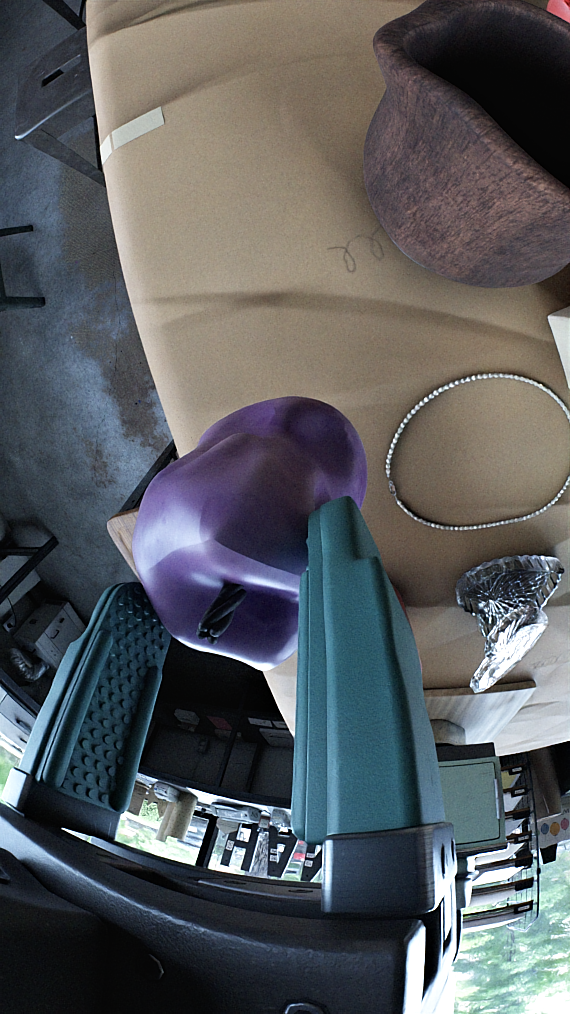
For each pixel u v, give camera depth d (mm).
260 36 88
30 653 1935
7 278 1031
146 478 888
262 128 150
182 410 289
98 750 68
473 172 57
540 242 71
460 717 449
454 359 223
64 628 2070
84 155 717
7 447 1545
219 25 77
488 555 304
